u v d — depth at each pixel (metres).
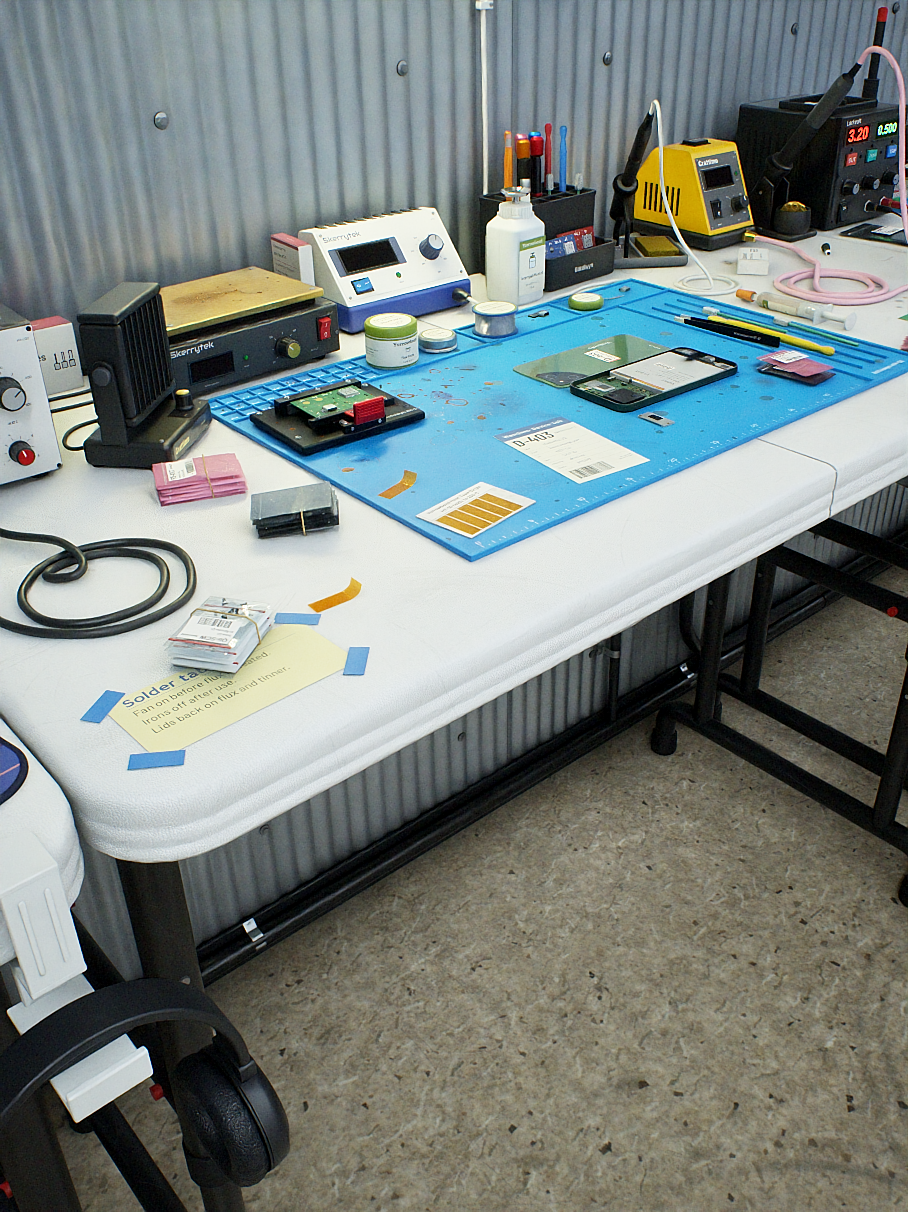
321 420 0.898
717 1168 1.311
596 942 1.601
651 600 0.760
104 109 1.012
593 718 1.924
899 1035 1.459
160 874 0.722
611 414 0.947
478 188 1.328
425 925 1.634
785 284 1.265
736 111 1.569
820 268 1.294
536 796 1.866
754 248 1.335
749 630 1.859
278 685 0.628
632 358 1.059
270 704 0.614
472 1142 1.345
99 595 0.717
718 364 1.029
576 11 1.314
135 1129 1.369
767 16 1.527
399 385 1.016
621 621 0.746
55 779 0.586
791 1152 1.326
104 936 1.405
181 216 1.097
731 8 1.483
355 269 1.142
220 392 1.017
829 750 1.950
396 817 1.690
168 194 1.077
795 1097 1.387
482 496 0.818
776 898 1.664
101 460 0.875
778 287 1.243
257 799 0.587
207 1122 0.672
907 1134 1.342
